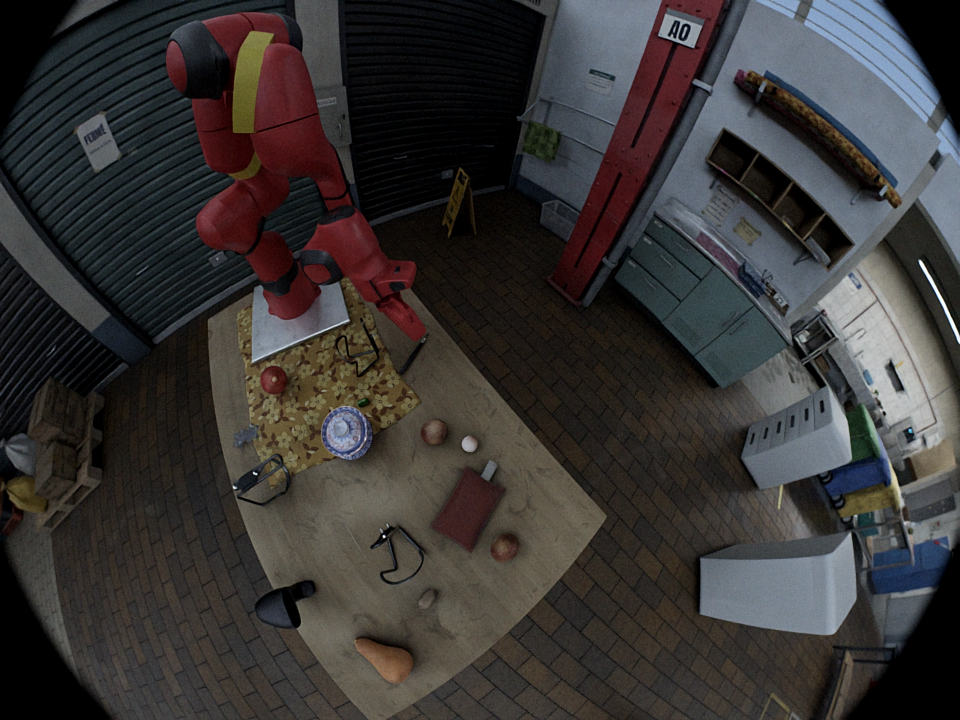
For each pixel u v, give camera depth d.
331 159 0.322
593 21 1.233
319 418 0.506
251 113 0.176
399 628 0.299
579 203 2.592
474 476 0.477
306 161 0.268
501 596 0.361
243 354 0.546
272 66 0.149
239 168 0.291
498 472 0.508
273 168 0.249
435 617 0.323
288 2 0.512
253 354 0.539
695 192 1.565
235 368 0.520
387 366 0.609
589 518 0.466
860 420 0.823
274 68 0.152
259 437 0.445
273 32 0.143
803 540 0.505
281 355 0.571
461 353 0.664
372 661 0.227
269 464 0.420
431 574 0.372
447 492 0.471
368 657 0.232
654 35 0.594
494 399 0.604
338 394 0.547
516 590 0.370
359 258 0.392
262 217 0.408
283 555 0.327
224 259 1.362
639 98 0.870
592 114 1.880
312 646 0.234
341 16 0.759
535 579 0.385
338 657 0.235
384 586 0.343
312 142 0.257
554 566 0.402
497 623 0.327
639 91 0.845
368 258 0.405
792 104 0.493
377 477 0.464
